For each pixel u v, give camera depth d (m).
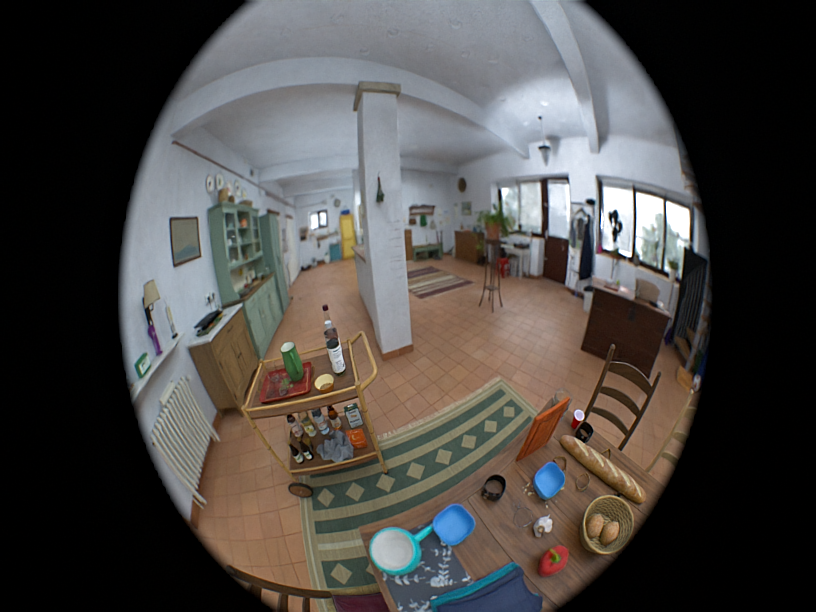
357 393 0.810
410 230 6.717
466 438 1.277
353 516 0.749
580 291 3.139
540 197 4.047
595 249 2.683
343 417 1.252
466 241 6.459
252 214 2.451
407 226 6.793
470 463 1.078
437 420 1.475
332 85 1.233
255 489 0.662
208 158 0.995
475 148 4.470
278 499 0.689
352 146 3.769
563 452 0.401
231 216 1.779
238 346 1.545
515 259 4.695
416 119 2.912
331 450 0.964
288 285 5.622
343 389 0.782
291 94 1.089
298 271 7.508
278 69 0.782
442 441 1.286
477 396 1.649
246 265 2.351
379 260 1.962
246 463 0.819
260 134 1.777
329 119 2.322
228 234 1.818
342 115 2.327
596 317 1.602
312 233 8.342
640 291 1.068
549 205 3.860
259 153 2.313
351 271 6.693
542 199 4.043
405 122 3.006
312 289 5.204
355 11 0.550
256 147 2.057
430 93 1.849
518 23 0.543
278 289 3.493
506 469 0.436
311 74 1.026
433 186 6.940
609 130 1.346
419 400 1.700
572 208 2.939
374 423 1.478
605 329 1.492
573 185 2.823
